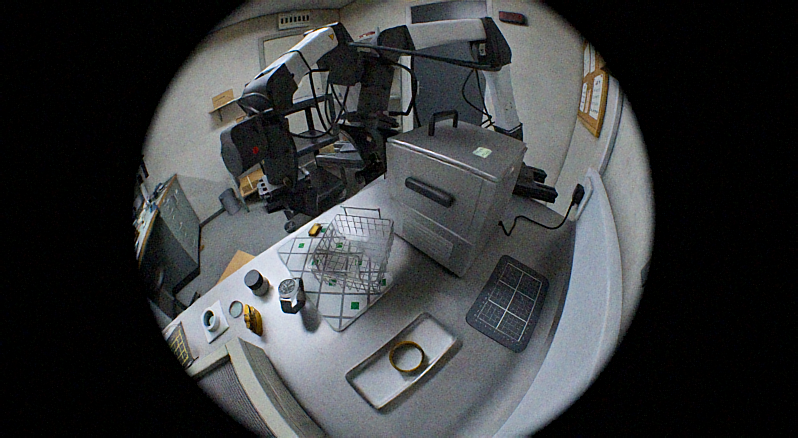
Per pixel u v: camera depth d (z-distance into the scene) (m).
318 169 2.110
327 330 0.269
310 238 0.419
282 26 1.214
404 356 0.235
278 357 0.220
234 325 0.246
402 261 0.374
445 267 0.358
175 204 1.054
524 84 1.000
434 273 0.350
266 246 1.505
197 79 0.875
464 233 0.270
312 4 1.161
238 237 1.585
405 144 0.268
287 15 1.136
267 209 0.274
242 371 0.132
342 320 0.281
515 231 0.416
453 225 0.278
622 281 0.099
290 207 0.321
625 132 0.145
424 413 0.163
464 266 0.305
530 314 0.258
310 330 0.266
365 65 0.286
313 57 0.257
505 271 0.334
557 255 0.346
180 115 0.926
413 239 0.373
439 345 0.245
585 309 0.121
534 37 0.674
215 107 1.170
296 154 0.242
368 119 0.279
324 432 0.129
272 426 0.082
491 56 0.286
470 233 0.261
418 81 1.669
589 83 0.404
